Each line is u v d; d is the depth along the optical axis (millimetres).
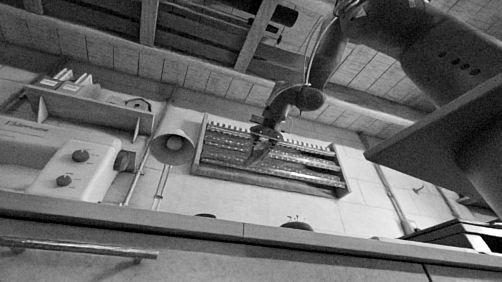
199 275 322
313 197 1295
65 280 275
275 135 724
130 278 296
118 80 1450
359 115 1787
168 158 803
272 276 352
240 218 1068
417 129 217
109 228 335
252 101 1695
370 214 1343
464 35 293
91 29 1084
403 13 350
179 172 1134
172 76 1538
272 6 992
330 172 1459
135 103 1177
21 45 1384
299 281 359
